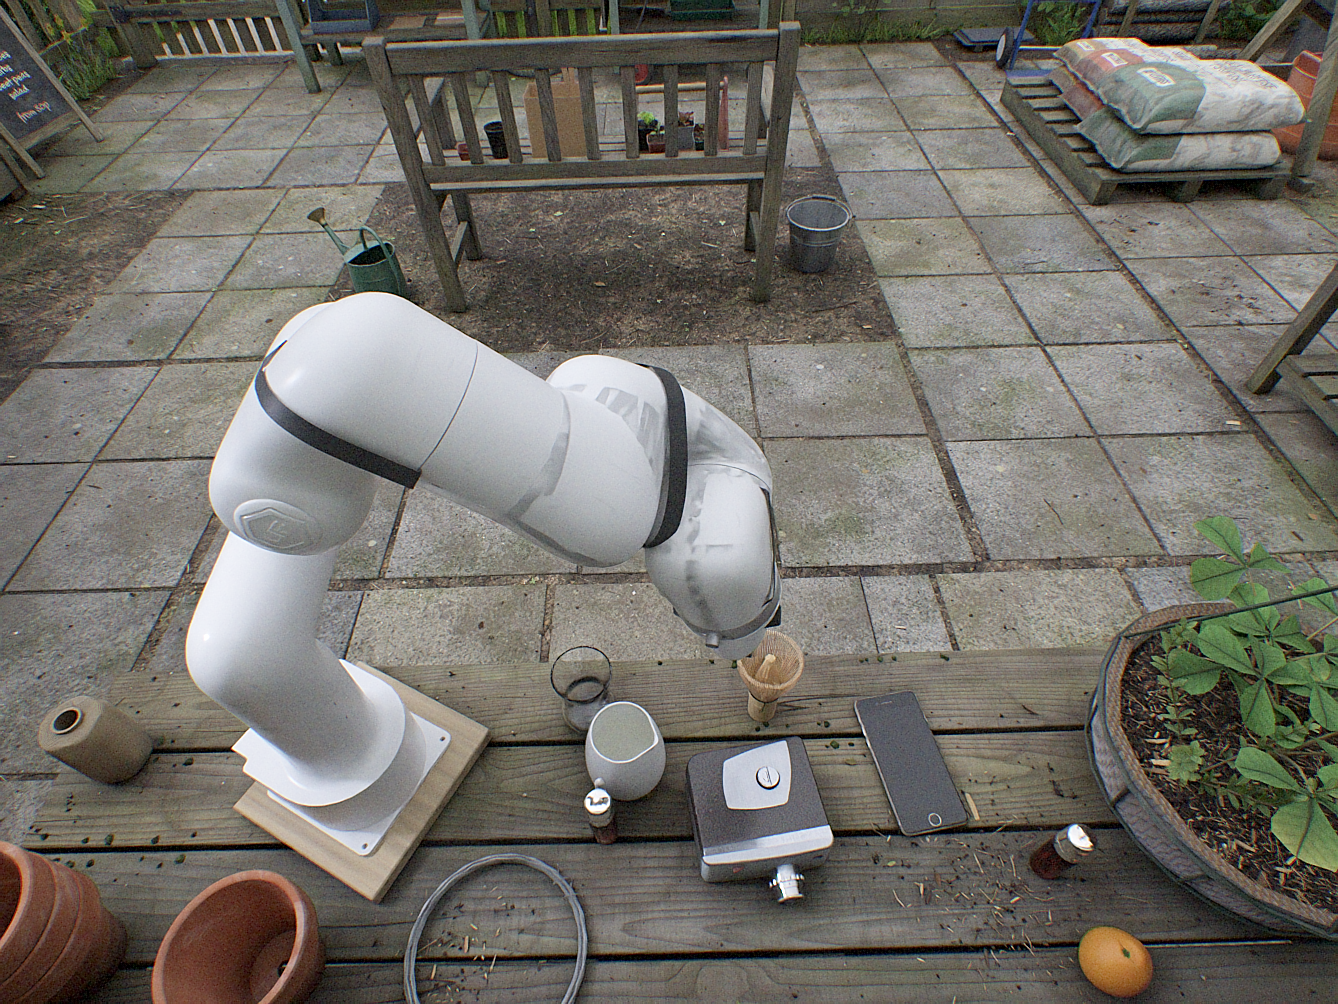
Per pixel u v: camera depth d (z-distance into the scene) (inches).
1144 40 167.58
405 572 72.38
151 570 73.29
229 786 27.65
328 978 23.36
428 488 13.73
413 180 86.16
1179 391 87.56
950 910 24.22
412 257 113.76
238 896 22.17
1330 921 19.21
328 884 25.25
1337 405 75.95
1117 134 116.66
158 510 78.82
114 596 71.20
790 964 23.31
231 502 13.59
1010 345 94.79
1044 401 86.99
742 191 125.78
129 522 77.75
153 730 29.25
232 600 19.09
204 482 81.51
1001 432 83.59
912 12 174.75
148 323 103.20
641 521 15.06
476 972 23.38
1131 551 71.78
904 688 29.67
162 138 148.41
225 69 176.08
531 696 29.88
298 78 170.37
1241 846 21.13
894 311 100.22
